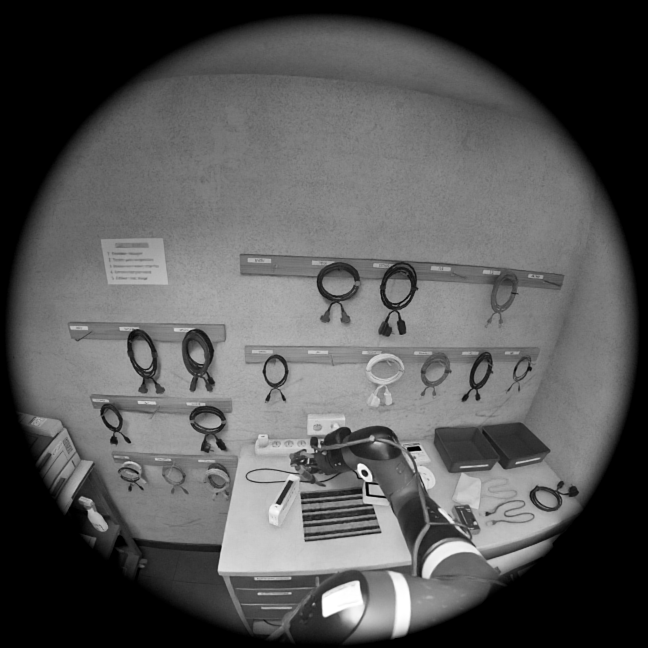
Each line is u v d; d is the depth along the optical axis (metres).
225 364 1.004
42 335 0.892
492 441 1.134
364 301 0.958
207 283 0.886
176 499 1.267
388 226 0.868
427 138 0.775
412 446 1.146
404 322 0.936
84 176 0.719
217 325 0.926
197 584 1.271
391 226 0.869
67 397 1.000
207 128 0.716
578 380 0.985
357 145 0.770
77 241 0.789
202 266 0.864
